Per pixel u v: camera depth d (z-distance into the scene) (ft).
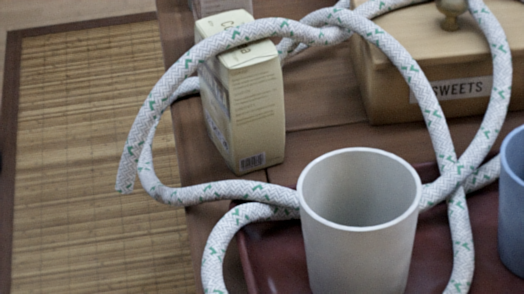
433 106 2.061
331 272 1.760
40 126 6.259
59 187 5.819
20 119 6.325
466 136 2.227
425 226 1.997
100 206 5.675
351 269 1.734
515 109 2.278
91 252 5.399
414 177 1.755
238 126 2.075
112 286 5.204
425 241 1.966
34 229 5.563
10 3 7.405
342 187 1.863
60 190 5.793
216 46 1.997
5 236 5.524
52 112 6.361
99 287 5.202
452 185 1.956
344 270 1.741
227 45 2.007
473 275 1.890
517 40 2.160
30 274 5.300
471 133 2.234
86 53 6.848
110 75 6.632
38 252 5.419
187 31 2.605
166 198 2.117
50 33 7.058
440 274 1.897
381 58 2.135
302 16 2.631
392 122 2.267
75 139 6.141
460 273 1.846
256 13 2.654
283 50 2.296
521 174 1.903
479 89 2.229
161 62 6.710
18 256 5.409
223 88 2.042
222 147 2.186
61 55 6.842
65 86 6.566
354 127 2.273
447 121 2.270
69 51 6.873
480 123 2.258
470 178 2.033
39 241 5.484
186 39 2.577
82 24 7.121
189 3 2.658
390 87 2.206
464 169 1.966
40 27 7.125
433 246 1.954
